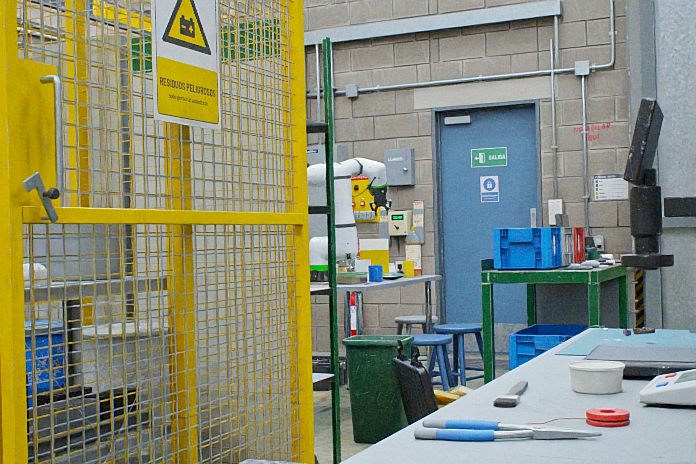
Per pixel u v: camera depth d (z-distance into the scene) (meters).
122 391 2.508
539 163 7.374
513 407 1.049
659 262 1.266
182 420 2.503
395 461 0.812
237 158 3.392
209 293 3.446
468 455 0.827
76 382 2.782
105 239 2.459
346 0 8.064
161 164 3.531
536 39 7.383
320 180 5.141
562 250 5.072
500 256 4.871
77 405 2.330
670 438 0.874
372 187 5.524
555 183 7.296
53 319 3.752
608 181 7.158
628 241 7.101
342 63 8.085
